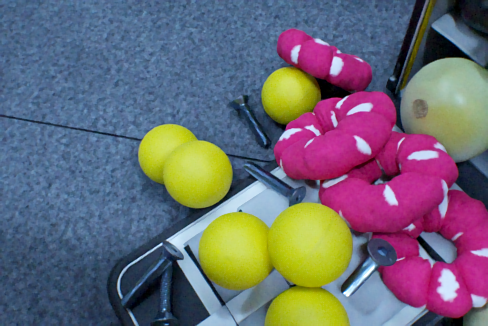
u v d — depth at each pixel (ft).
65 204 1.705
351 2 2.057
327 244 1.106
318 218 1.133
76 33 2.095
